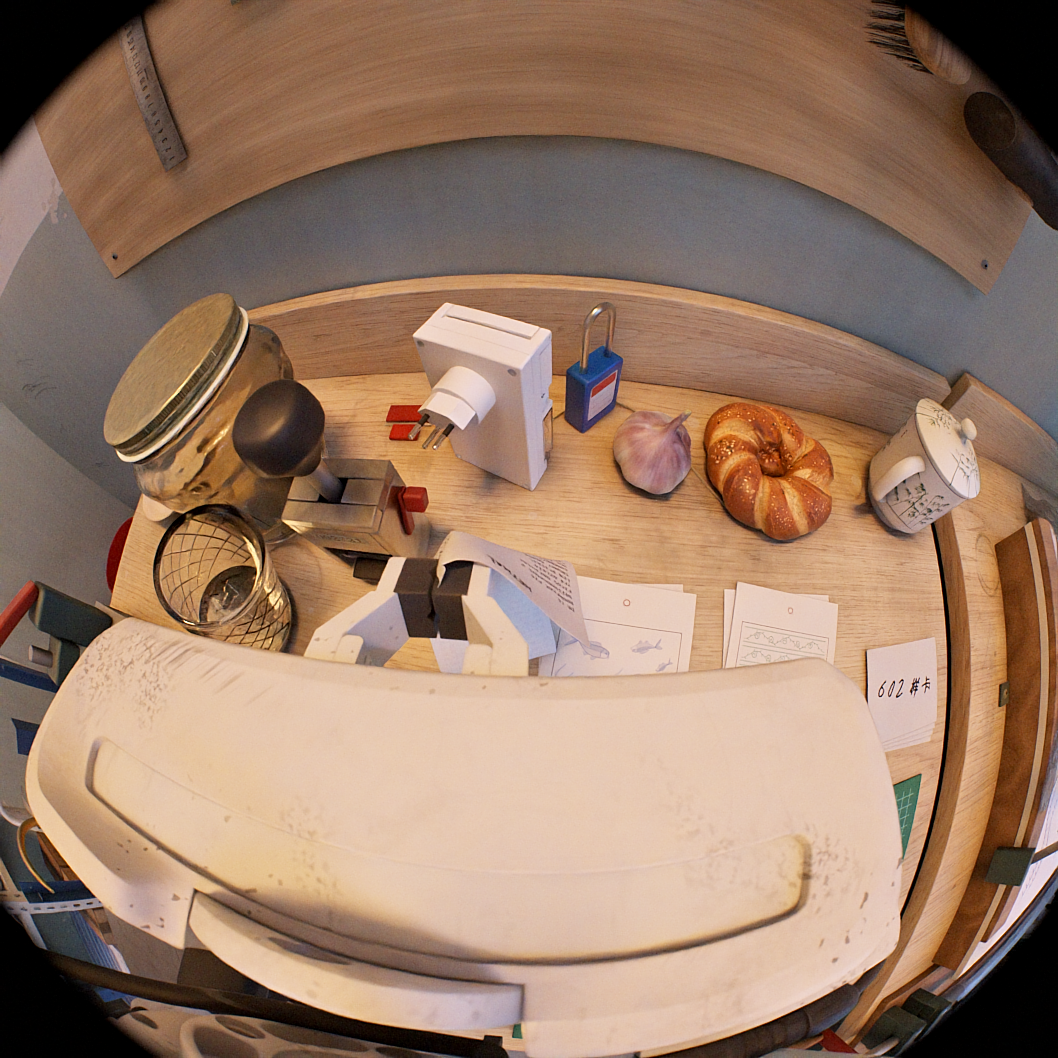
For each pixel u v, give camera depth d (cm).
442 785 5.5
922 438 18.7
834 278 19.5
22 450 41.1
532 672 24.2
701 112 11.3
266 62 6.6
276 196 17.8
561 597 14.2
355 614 9.6
